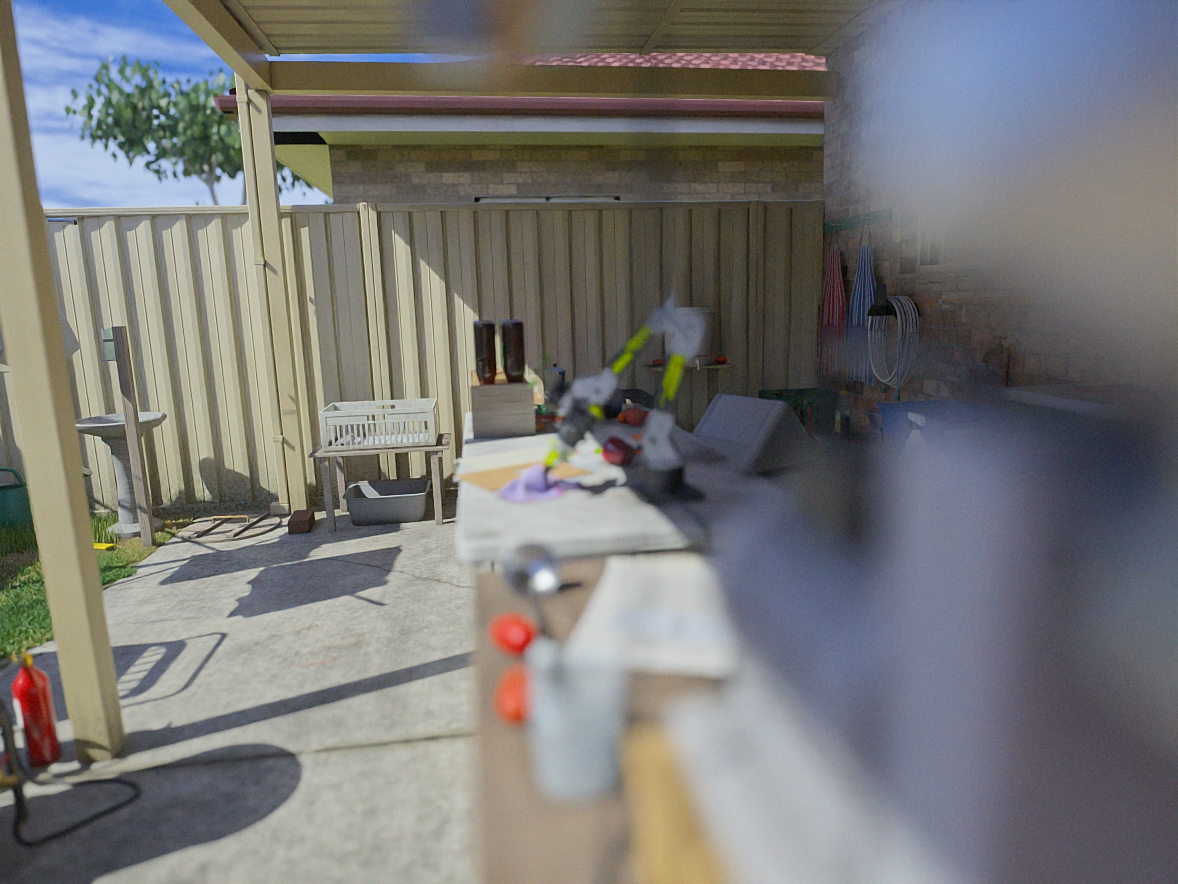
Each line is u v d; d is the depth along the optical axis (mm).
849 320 4456
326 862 1646
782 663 389
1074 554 233
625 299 4702
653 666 919
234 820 1789
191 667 2571
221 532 4078
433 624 2871
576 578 1219
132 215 4193
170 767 2005
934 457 273
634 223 4648
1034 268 169
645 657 940
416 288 4524
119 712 2092
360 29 3817
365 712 2258
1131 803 267
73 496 1922
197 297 4336
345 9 3555
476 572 1259
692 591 1147
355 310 4467
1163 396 184
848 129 4425
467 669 2509
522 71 4213
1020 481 238
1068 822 264
